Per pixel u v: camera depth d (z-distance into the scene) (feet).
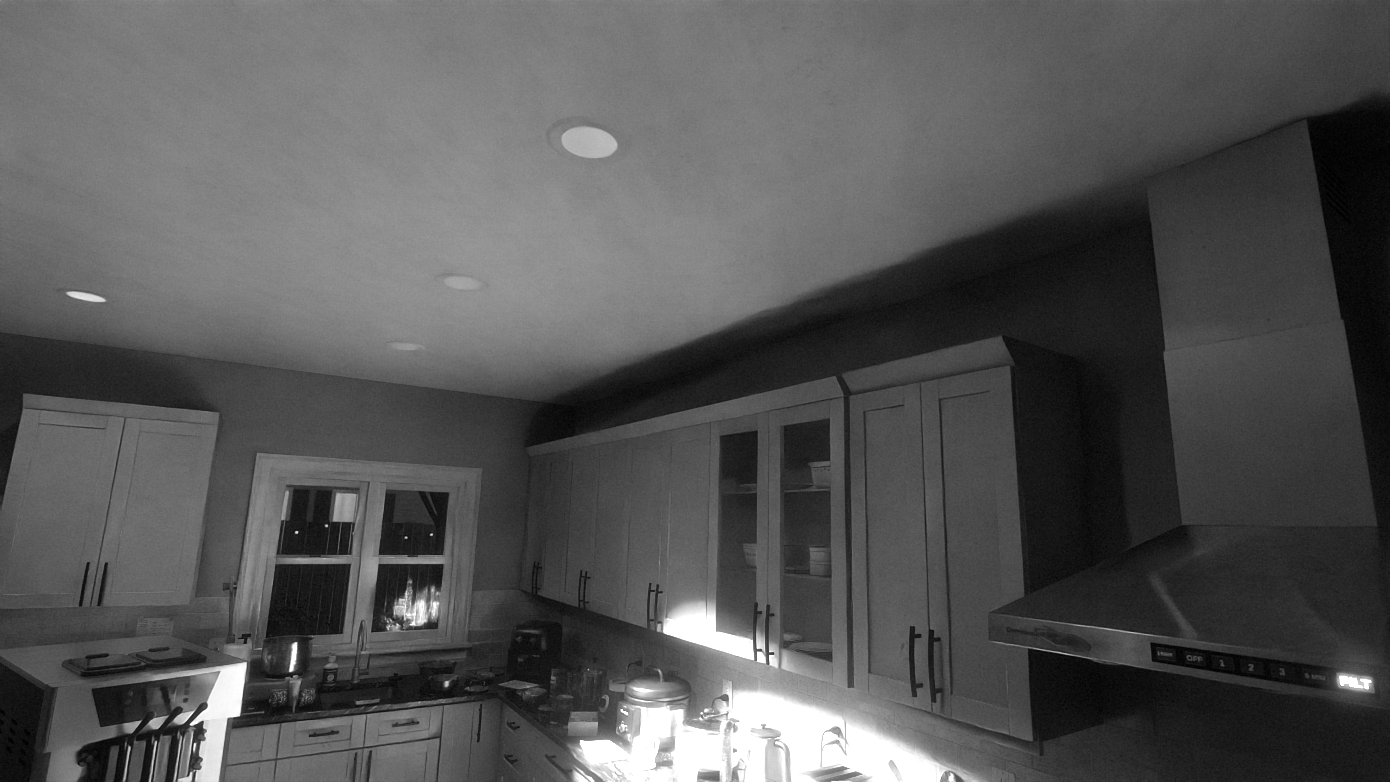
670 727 9.258
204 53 3.921
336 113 4.495
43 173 5.395
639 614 10.052
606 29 3.658
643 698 9.312
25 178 5.484
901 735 7.114
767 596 7.656
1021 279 6.643
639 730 9.248
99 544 10.050
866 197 5.444
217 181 5.471
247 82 4.184
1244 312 4.351
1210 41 3.582
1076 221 5.735
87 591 9.894
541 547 13.785
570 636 14.524
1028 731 4.959
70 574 9.835
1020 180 5.097
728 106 4.308
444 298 8.297
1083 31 3.551
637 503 10.602
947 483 5.870
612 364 11.550
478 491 14.312
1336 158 4.504
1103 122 4.337
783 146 4.747
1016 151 4.709
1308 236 4.114
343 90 4.246
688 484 9.414
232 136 4.801
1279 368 4.147
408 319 9.236
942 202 5.484
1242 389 4.298
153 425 10.628
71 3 3.537
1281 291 4.197
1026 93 4.078
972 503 5.638
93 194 5.747
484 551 14.267
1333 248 4.076
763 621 7.653
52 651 7.792
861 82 4.032
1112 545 5.618
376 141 4.826
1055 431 5.705
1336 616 3.380
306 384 12.870
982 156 4.788
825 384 7.174
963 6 3.412
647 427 10.486
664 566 9.624
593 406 15.097
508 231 6.297
